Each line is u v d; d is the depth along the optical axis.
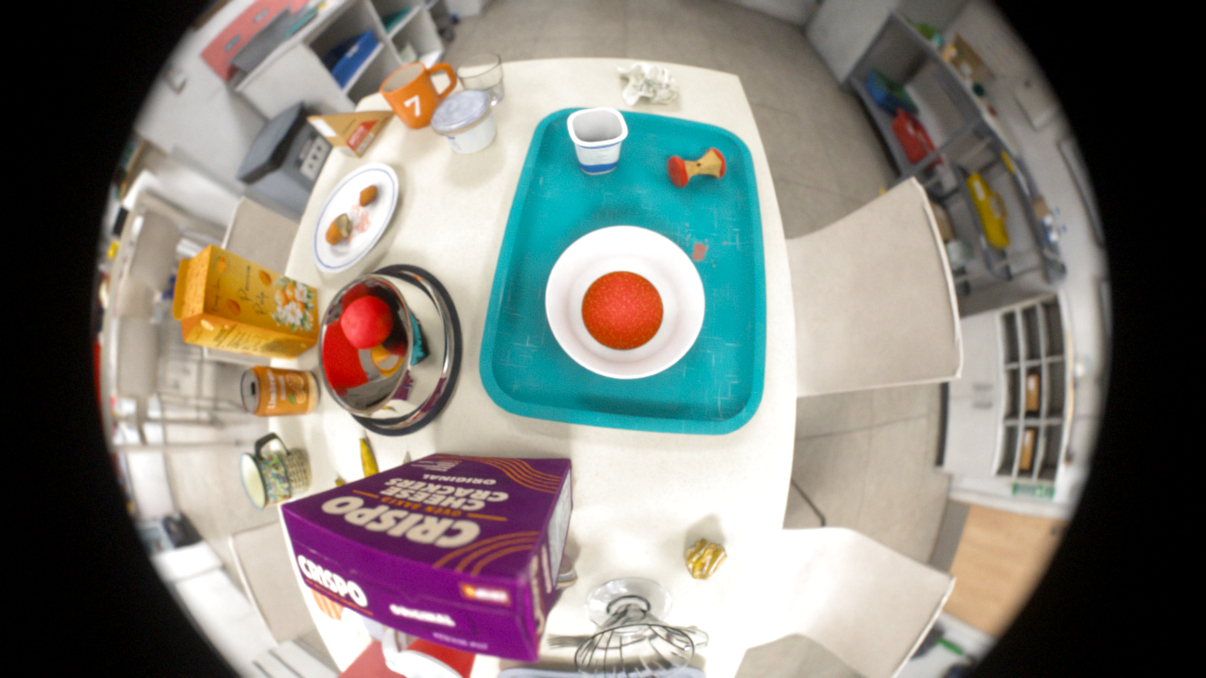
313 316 0.312
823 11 1.188
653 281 0.312
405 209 0.353
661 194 0.349
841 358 0.548
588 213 0.344
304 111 0.662
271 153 0.572
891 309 0.417
